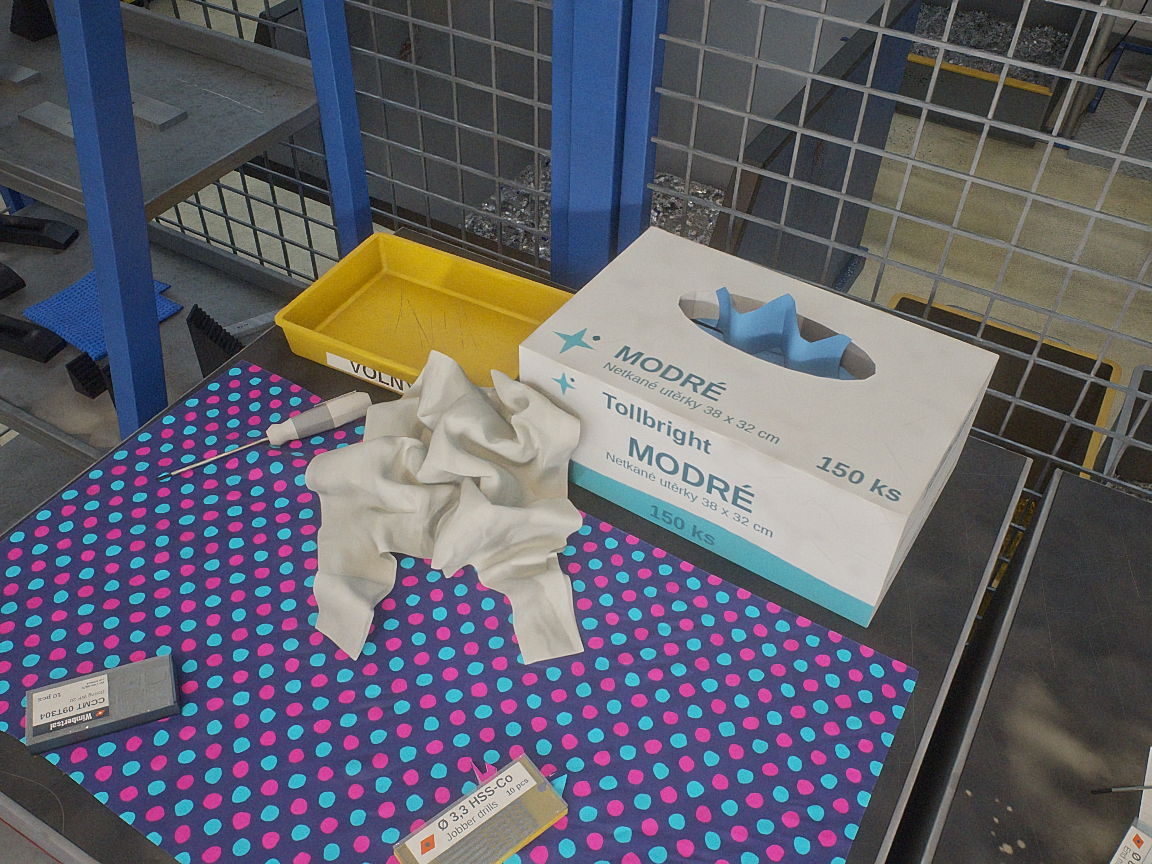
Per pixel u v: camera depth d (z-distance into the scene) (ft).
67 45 2.686
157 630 2.580
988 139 11.473
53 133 3.407
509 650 2.567
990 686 2.545
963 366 2.744
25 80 3.653
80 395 4.058
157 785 2.289
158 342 3.263
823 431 2.550
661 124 8.023
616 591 2.708
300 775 2.315
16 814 2.251
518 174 8.207
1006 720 2.469
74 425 3.938
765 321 2.837
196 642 2.558
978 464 3.085
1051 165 11.097
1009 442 3.243
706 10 2.907
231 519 2.847
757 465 2.521
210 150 3.378
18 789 2.278
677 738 2.408
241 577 2.705
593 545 2.817
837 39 6.931
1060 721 2.471
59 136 3.398
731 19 7.224
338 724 2.408
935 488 2.726
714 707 2.469
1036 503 6.621
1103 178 10.929
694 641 2.603
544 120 8.253
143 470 2.970
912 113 11.772
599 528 2.862
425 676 2.506
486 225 7.580
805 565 2.636
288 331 3.272
